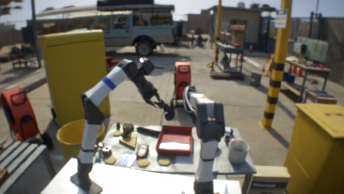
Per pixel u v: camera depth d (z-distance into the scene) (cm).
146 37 814.1
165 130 142.2
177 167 105.7
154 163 109.2
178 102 352.4
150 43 790.5
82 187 83.0
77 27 1494.8
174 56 813.2
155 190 86.1
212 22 1428.6
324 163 104.7
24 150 112.6
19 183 151.6
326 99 270.1
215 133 64.5
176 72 298.1
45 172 171.4
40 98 356.8
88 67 250.9
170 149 121.1
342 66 494.9
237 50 521.0
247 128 267.4
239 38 548.0
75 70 238.3
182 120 289.0
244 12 1123.6
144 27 766.0
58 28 1377.8
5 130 236.0
